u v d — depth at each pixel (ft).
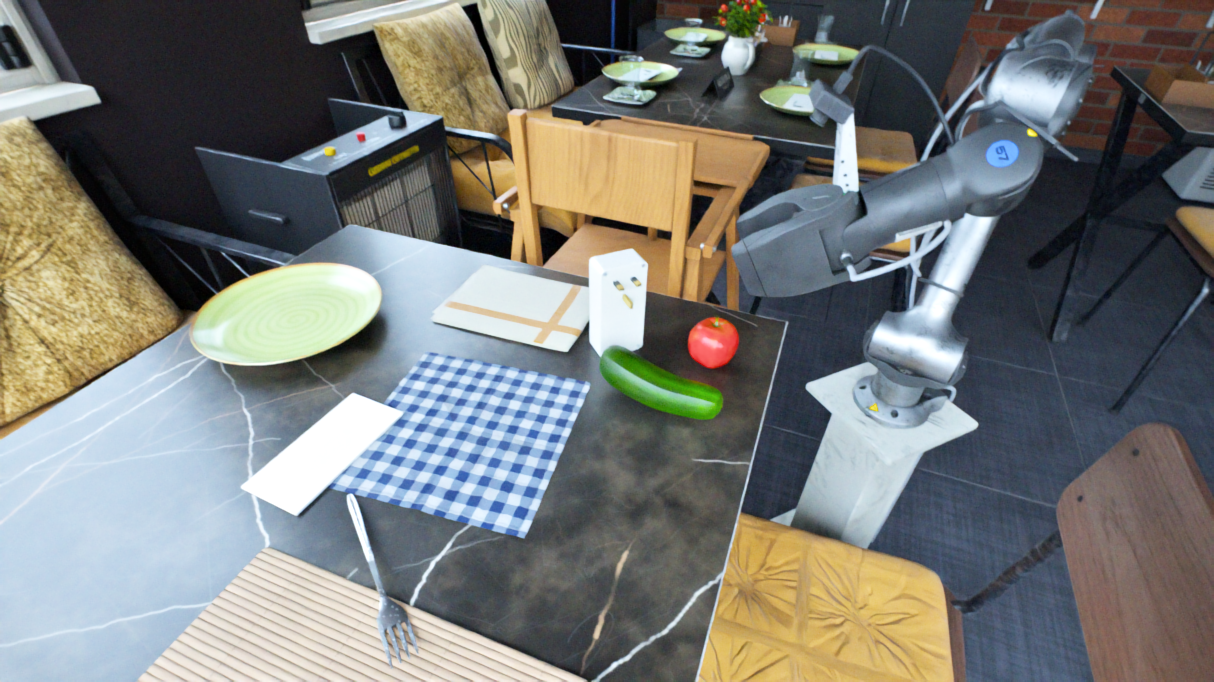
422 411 2.110
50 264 3.219
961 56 6.436
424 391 2.194
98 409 2.091
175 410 2.095
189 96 4.374
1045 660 3.864
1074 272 6.434
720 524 1.771
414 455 1.952
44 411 3.210
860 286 7.414
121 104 3.980
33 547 1.664
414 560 1.657
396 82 5.832
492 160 6.591
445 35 6.006
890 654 2.293
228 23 4.502
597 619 1.536
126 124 4.038
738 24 5.530
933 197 1.729
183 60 4.272
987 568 4.378
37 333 3.154
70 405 2.103
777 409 5.653
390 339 2.439
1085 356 6.395
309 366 2.296
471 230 6.161
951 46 9.478
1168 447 1.731
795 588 2.494
